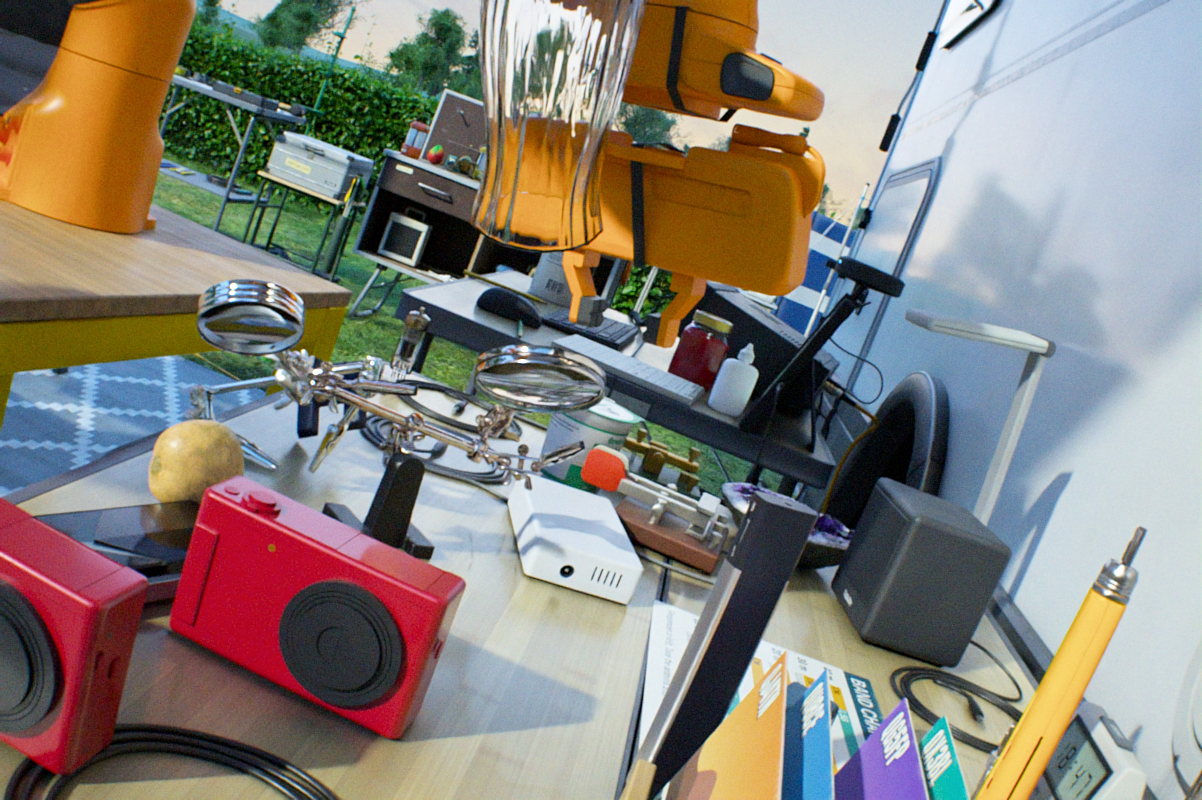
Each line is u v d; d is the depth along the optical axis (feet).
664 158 2.042
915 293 7.364
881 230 9.969
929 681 2.382
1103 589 1.635
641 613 2.145
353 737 1.322
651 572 2.413
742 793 1.022
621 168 2.123
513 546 2.236
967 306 5.757
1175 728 2.127
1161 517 2.688
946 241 6.970
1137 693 2.436
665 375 5.098
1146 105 3.947
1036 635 3.171
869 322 8.616
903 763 1.137
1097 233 4.050
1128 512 2.902
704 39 1.944
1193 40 3.627
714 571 2.595
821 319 11.383
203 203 20.277
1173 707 2.245
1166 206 3.419
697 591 2.405
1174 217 3.318
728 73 1.942
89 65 2.821
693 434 4.710
